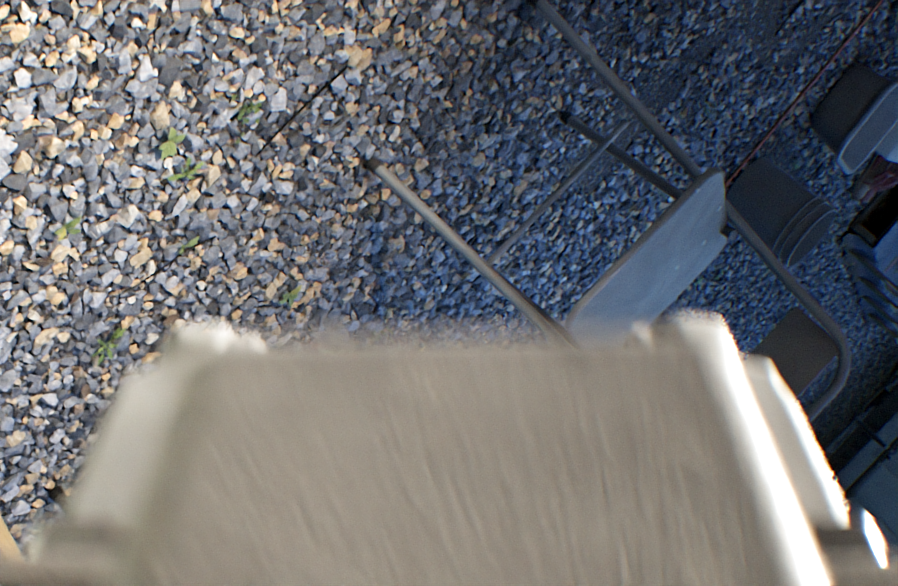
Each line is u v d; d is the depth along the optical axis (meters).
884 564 0.076
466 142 2.239
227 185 1.909
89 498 0.109
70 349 1.963
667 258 1.981
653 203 3.069
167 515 0.055
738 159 3.268
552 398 0.060
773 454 0.055
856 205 4.548
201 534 0.054
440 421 0.059
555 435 0.057
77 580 0.088
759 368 0.114
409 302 2.612
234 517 0.054
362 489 0.055
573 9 2.143
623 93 2.017
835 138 3.331
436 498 0.054
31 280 1.785
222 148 1.828
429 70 2.003
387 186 2.200
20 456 2.118
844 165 3.430
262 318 2.271
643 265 1.929
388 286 2.489
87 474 0.112
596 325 1.997
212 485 0.057
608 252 3.123
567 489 0.053
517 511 0.052
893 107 3.455
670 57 2.526
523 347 0.064
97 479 0.111
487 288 2.806
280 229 2.080
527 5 2.036
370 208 2.233
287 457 0.058
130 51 1.562
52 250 1.772
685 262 2.059
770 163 3.344
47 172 1.646
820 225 3.366
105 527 0.102
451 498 0.053
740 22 2.626
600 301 1.922
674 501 0.051
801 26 2.857
